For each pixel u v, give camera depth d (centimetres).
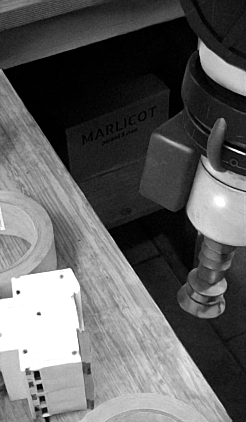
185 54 161.5
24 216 60.2
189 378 52.9
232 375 146.9
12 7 92.0
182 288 34.3
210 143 24.9
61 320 48.3
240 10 14.6
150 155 29.7
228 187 27.6
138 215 148.8
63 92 151.4
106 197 151.5
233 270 166.6
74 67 158.0
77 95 150.6
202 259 32.1
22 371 45.6
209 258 31.5
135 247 172.6
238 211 28.1
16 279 50.9
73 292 50.0
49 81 154.5
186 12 14.9
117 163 158.8
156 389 52.3
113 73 155.9
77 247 62.4
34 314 48.7
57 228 64.0
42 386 48.3
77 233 63.5
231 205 28.0
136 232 176.1
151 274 166.4
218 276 32.4
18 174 69.3
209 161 26.0
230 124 24.4
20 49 101.3
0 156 71.2
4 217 61.8
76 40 104.9
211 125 25.0
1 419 50.9
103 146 152.2
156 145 29.2
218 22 14.9
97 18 103.9
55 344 47.0
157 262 169.0
